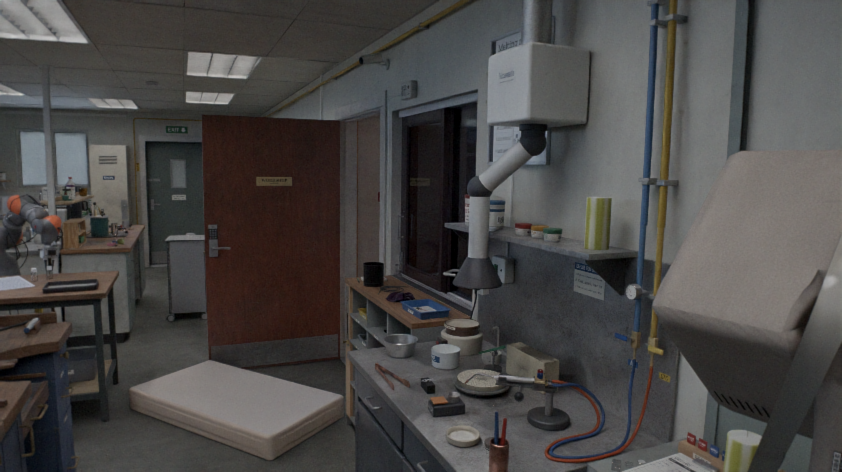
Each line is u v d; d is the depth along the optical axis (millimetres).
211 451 3196
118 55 4248
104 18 3168
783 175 302
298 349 4661
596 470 1291
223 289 4368
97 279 3626
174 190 9220
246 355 4495
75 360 3871
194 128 9073
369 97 3830
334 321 4759
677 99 1474
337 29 3429
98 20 3211
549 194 2014
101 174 8122
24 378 2183
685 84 1448
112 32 3506
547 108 1731
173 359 4722
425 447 1630
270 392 3694
